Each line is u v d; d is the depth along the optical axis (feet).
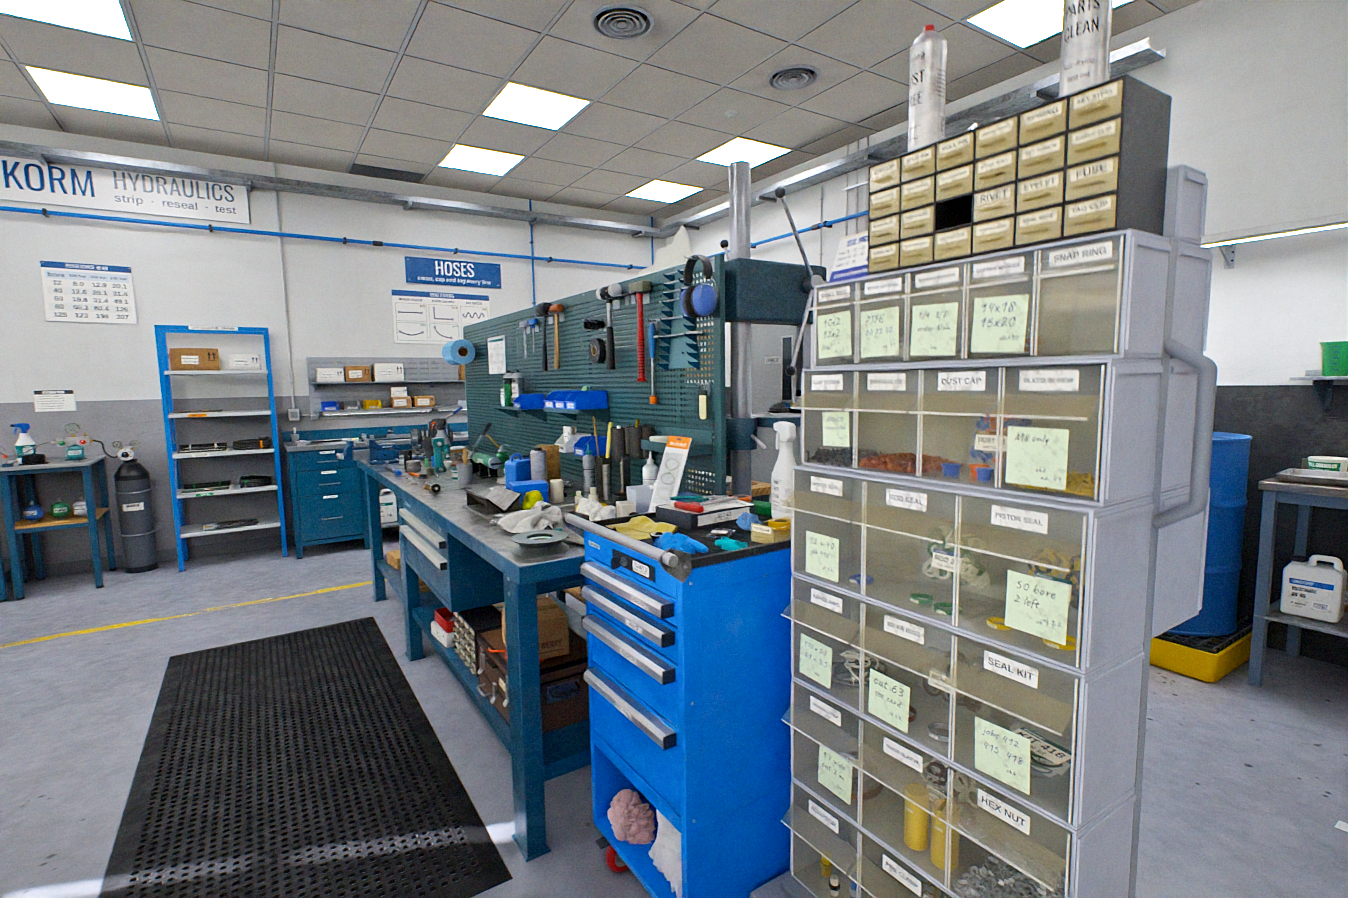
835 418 4.342
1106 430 2.983
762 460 20.488
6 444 15.000
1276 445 10.171
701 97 13.757
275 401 17.807
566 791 7.073
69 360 15.466
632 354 8.216
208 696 9.350
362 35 11.104
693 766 4.557
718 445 6.828
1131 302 2.975
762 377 20.200
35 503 15.235
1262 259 10.151
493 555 5.970
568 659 6.814
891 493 3.888
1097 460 3.012
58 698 9.454
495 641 7.324
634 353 8.172
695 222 21.717
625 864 5.904
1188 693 8.989
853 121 15.205
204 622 12.385
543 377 10.762
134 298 16.004
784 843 5.124
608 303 8.379
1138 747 3.462
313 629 11.865
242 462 17.508
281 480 18.037
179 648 11.172
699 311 6.490
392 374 18.811
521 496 7.933
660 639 4.478
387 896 5.641
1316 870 5.803
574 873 5.897
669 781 4.724
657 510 5.832
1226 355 10.604
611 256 23.013
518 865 6.008
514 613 5.886
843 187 16.971
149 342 16.243
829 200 17.401
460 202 19.346
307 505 16.729
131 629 12.101
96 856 6.245
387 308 19.157
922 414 3.778
